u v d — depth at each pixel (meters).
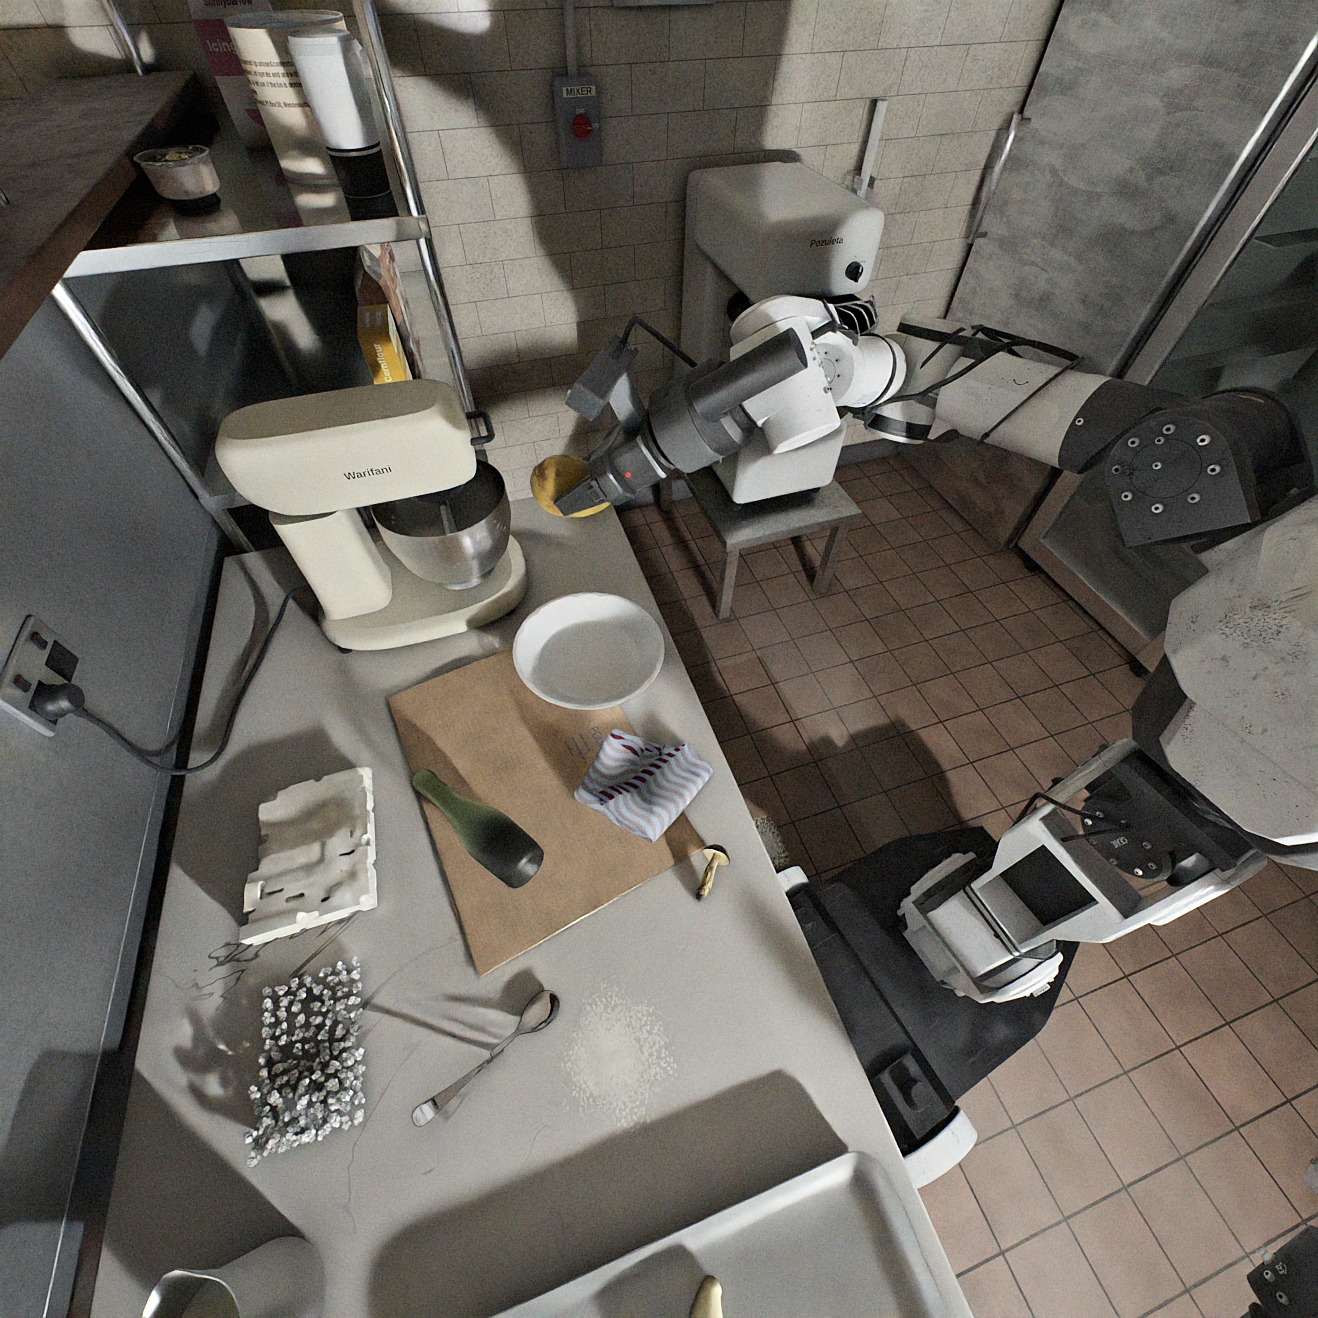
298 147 0.892
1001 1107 1.295
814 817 1.704
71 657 0.688
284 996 0.654
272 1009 0.646
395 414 0.755
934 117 1.792
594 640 0.957
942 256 2.140
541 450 2.222
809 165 1.784
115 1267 0.525
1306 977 1.451
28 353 0.755
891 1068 1.167
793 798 1.740
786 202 1.427
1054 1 1.666
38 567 0.685
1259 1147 1.254
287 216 0.833
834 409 0.522
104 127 0.952
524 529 1.137
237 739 0.854
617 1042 0.627
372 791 0.804
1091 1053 1.356
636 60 1.485
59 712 0.634
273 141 0.907
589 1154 0.572
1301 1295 0.444
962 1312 0.508
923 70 1.692
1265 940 1.502
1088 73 1.628
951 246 2.122
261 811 0.768
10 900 0.553
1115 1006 1.413
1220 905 1.555
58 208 0.703
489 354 1.904
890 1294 0.512
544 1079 0.608
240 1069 0.613
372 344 1.032
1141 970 1.461
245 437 0.723
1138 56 1.511
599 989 0.658
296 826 0.755
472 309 1.791
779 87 1.617
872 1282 0.517
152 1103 0.596
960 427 0.670
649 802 0.766
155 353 1.072
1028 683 1.994
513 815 0.779
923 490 2.643
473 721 0.867
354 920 0.703
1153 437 0.510
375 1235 0.537
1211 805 0.569
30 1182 0.509
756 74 1.580
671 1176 0.562
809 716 1.914
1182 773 0.571
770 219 1.359
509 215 1.643
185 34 1.235
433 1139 0.579
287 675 0.924
